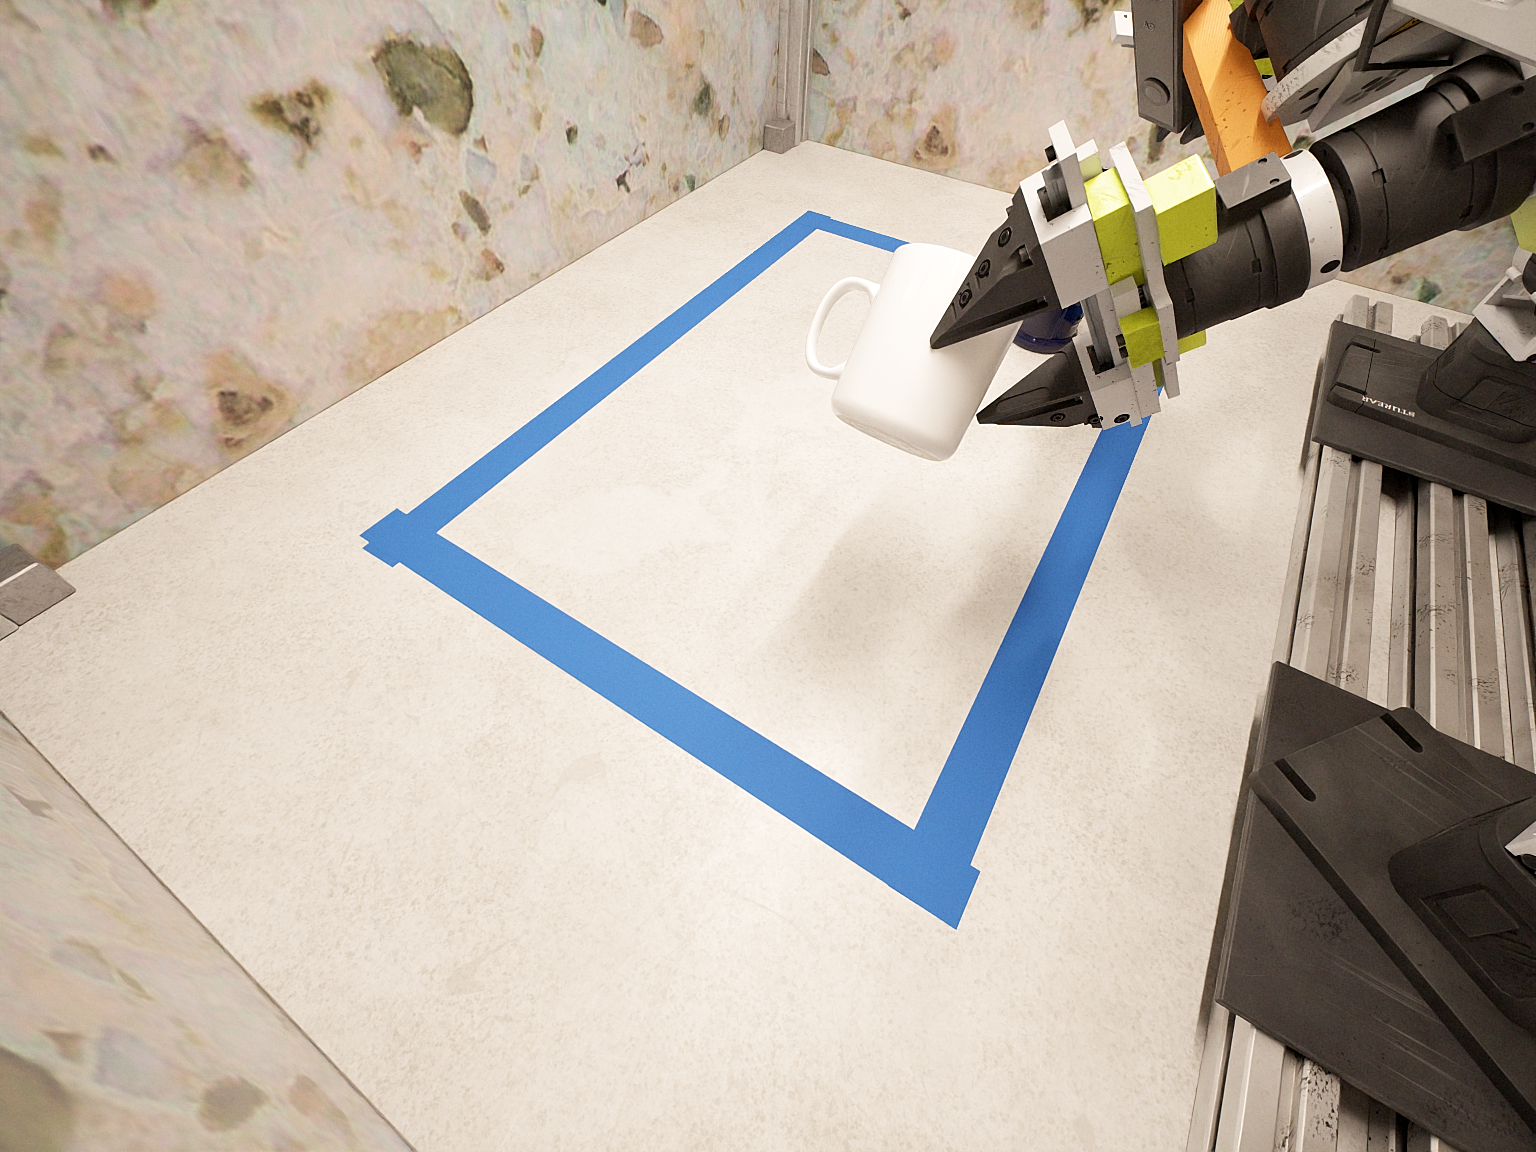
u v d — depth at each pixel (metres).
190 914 0.370
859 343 0.360
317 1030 0.339
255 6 0.471
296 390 0.612
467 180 0.663
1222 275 0.283
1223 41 0.301
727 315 0.761
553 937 0.368
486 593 0.511
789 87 1.023
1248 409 0.674
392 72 0.563
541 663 0.474
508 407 0.650
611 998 0.351
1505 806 0.339
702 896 0.382
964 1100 0.328
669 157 0.892
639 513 0.567
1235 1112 0.298
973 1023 0.347
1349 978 0.324
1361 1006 0.317
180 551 0.530
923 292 0.333
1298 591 0.509
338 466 0.594
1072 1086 0.332
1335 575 0.489
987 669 0.479
